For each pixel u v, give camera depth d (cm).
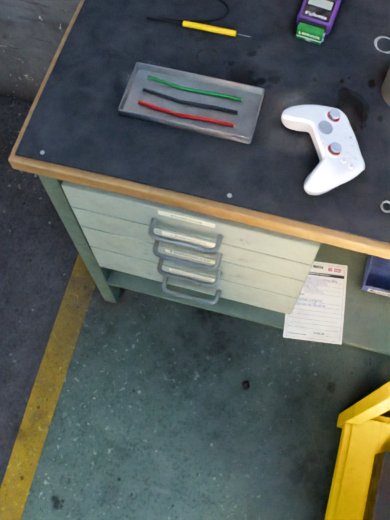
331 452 169.4
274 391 175.5
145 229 119.6
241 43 109.2
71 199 115.5
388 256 97.5
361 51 108.3
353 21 110.7
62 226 193.9
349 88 105.6
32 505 165.7
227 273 130.0
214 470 168.5
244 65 107.5
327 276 165.7
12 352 180.6
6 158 202.6
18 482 167.8
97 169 101.1
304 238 106.6
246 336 181.1
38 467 169.3
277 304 140.1
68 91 106.4
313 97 105.0
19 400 175.8
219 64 107.7
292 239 106.6
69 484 167.7
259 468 168.4
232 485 167.0
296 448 170.0
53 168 101.8
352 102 104.6
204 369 178.1
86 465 169.4
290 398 174.8
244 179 99.9
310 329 160.9
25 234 193.2
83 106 105.3
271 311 162.8
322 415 172.9
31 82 198.6
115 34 110.5
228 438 171.4
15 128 206.5
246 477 167.6
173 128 103.4
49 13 163.1
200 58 108.2
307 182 96.5
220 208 98.8
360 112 103.9
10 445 171.4
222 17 111.0
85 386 177.0
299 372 177.2
